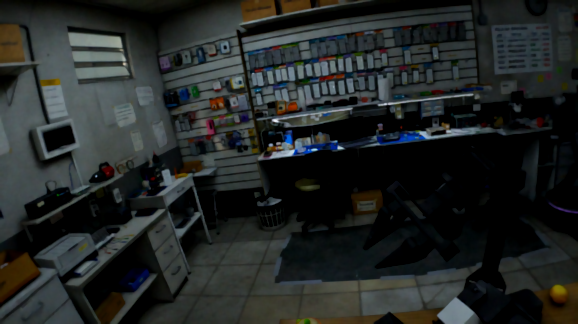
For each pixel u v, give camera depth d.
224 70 3.226
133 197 2.542
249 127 3.395
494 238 0.651
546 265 1.883
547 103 2.888
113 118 2.497
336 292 2.193
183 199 3.564
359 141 3.078
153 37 3.194
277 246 2.997
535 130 2.473
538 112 2.939
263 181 3.251
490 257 0.651
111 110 2.476
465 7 2.725
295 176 3.586
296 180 3.601
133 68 2.820
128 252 2.228
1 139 1.416
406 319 0.784
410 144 3.282
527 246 2.158
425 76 3.019
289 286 2.357
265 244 3.073
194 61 3.234
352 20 2.945
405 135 3.001
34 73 1.673
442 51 2.925
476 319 0.299
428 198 0.434
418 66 2.998
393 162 3.373
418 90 3.076
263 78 3.230
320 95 3.216
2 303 1.035
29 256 1.236
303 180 3.241
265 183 3.318
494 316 0.281
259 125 3.456
